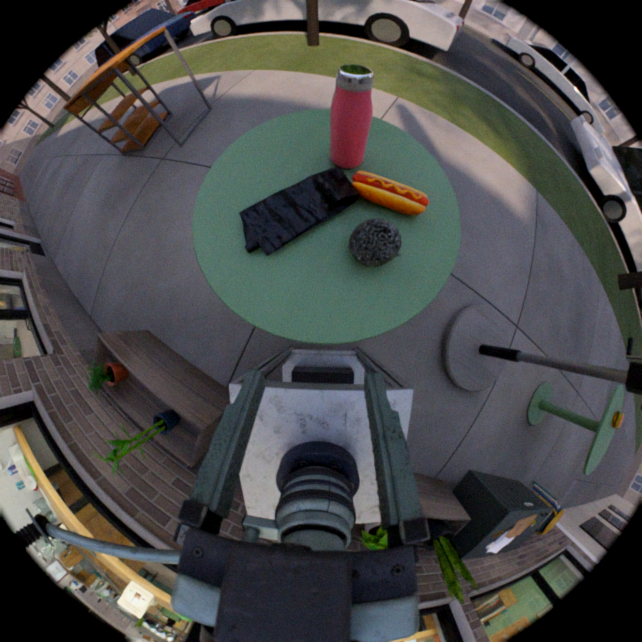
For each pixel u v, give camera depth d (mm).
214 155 1119
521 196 1026
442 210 369
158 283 1140
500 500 681
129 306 1154
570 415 683
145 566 1279
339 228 378
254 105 1104
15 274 551
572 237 993
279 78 1093
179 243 1132
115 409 737
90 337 1009
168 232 1135
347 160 343
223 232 387
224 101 1115
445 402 1077
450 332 1013
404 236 373
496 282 1054
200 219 389
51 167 1313
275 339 1112
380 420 106
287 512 247
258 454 411
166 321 1139
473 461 1068
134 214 1150
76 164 1225
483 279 1059
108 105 1218
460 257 1065
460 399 1072
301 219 362
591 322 988
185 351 1135
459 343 1003
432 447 1082
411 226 372
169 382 838
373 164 373
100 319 1172
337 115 237
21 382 298
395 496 68
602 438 323
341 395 403
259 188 383
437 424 1080
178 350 1137
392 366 1089
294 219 362
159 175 1140
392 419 105
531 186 1014
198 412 780
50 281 986
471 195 1052
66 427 413
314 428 405
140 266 1147
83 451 408
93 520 420
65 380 580
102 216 1171
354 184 336
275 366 704
